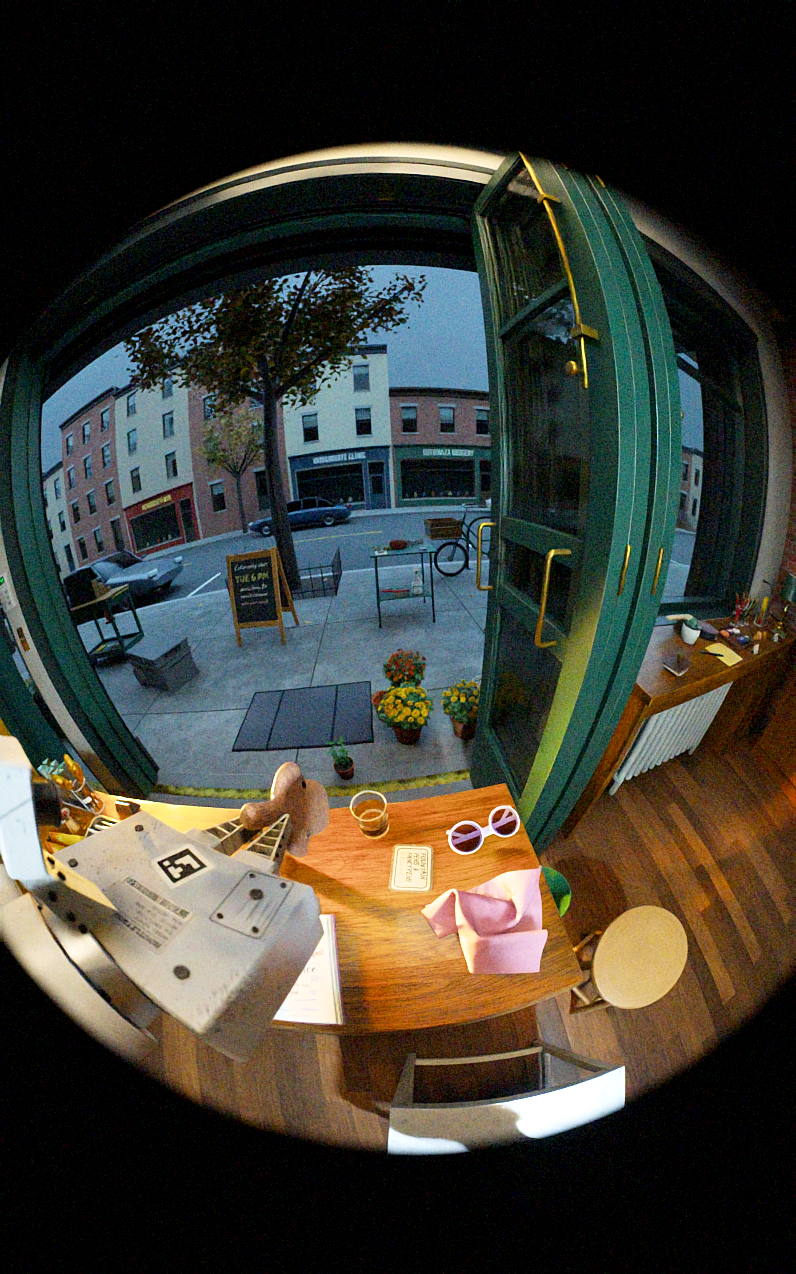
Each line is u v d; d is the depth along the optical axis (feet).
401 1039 1.378
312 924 0.305
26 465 1.205
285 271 1.853
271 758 5.239
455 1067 0.986
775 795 2.627
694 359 2.597
